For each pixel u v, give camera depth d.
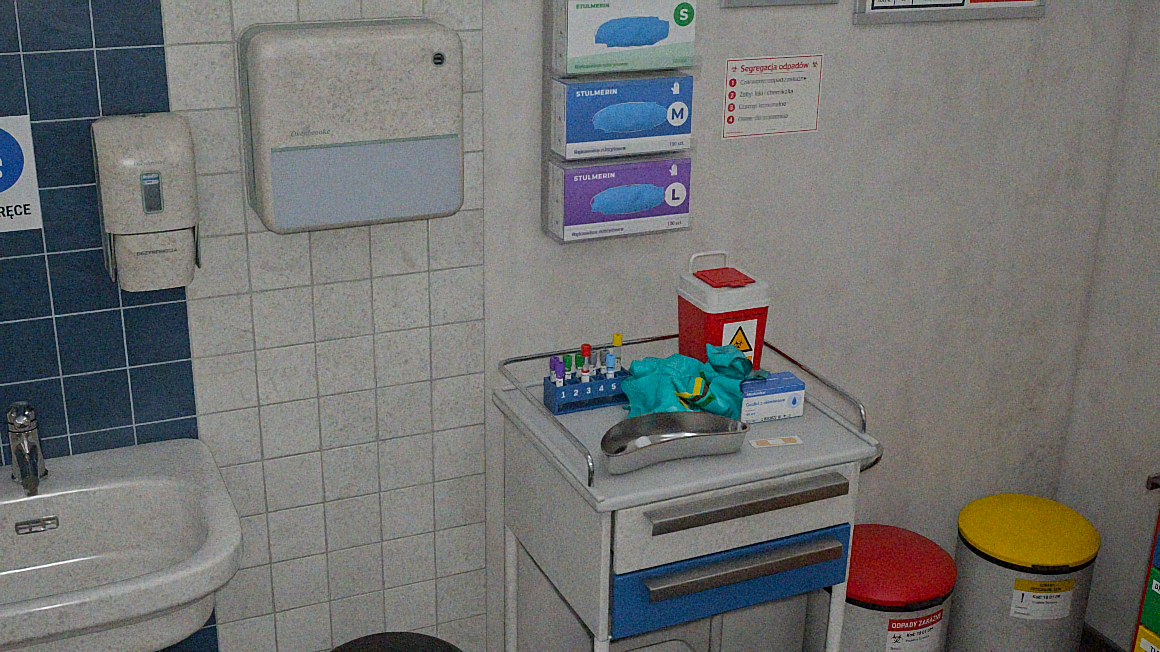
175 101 1.990
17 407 1.956
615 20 2.173
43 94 1.909
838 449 2.107
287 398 2.225
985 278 2.806
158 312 2.085
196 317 2.114
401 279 2.240
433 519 2.424
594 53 2.178
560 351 2.319
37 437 1.999
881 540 2.684
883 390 2.789
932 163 2.645
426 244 2.238
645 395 2.189
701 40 2.337
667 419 2.122
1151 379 2.823
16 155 1.920
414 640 2.340
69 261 2.002
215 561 1.820
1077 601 2.738
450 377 2.342
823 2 2.403
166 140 1.911
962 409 2.906
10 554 1.983
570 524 2.085
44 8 1.872
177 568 1.793
